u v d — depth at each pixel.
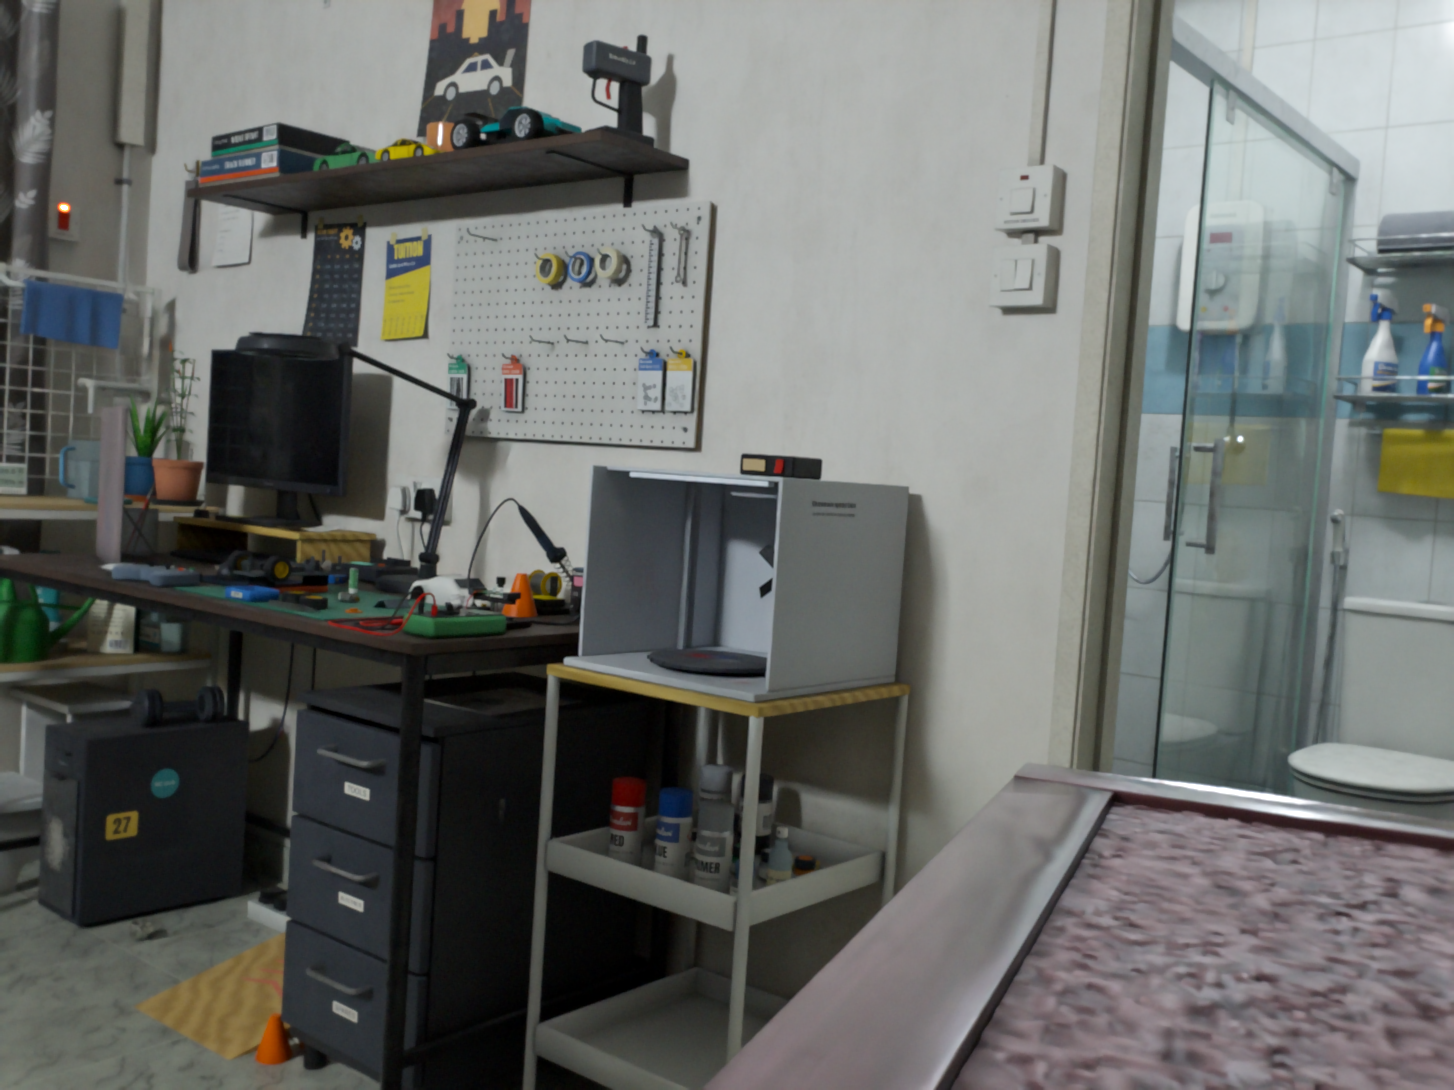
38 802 2.972
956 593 2.068
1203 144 3.852
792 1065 0.258
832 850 2.173
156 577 2.364
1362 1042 0.299
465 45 2.767
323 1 3.066
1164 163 3.921
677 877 2.005
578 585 2.308
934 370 2.093
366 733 2.072
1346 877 0.436
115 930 2.783
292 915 2.191
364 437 2.975
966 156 2.059
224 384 3.065
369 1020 2.066
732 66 2.340
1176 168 3.900
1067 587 1.945
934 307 2.093
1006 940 0.338
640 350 2.441
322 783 2.142
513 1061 2.153
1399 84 3.536
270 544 3.197
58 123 3.346
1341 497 3.621
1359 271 3.595
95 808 2.762
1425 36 3.498
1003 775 2.018
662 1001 2.281
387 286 2.922
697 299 2.359
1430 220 3.345
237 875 3.019
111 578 2.463
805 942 2.240
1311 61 3.671
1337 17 3.630
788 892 1.925
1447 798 2.939
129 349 3.530
